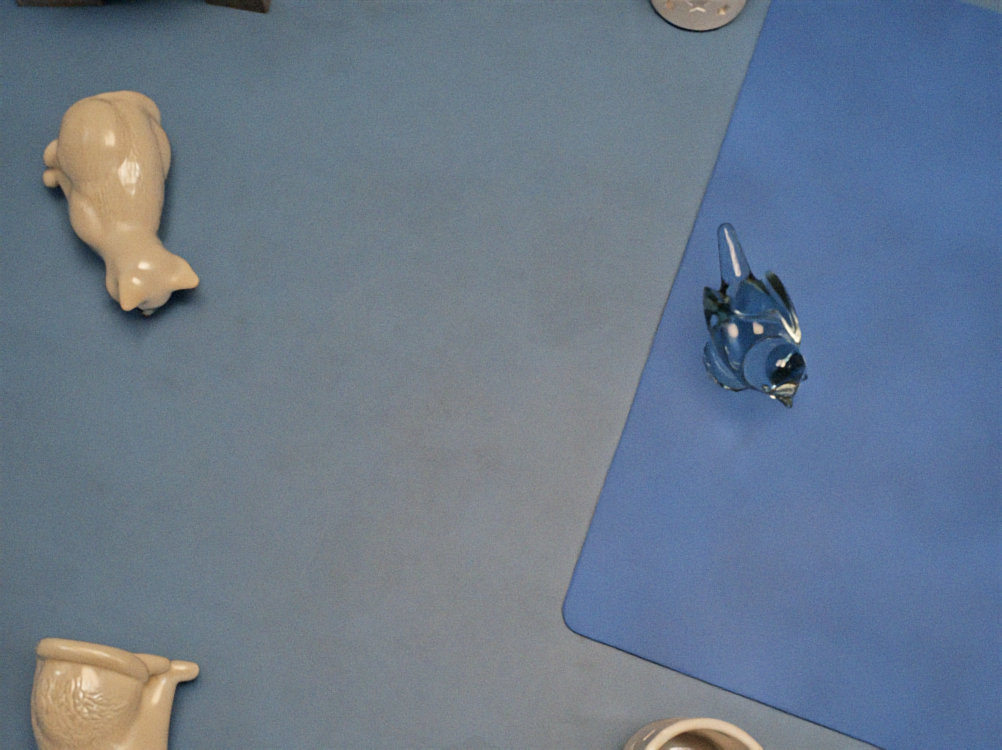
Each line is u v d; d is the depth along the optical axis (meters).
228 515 0.638
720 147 0.707
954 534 0.621
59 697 0.542
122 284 0.637
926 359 0.654
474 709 0.601
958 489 0.629
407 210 0.697
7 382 0.667
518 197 0.699
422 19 0.743
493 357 0.665
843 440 0.639
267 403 0.659
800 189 0.691
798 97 0.712
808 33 0.727
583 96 0.721
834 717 0.591
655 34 0.735
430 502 0.637
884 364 0.653
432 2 0.747
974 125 0.703
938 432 0.640
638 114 0.716
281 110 0.723
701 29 0.729
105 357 0.671
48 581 0.628
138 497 0.642
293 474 0.645
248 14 0.747
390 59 0.733
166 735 0.567
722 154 0.700
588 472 0.641
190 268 0.657
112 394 0.663
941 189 0.689
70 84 0.733
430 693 0.604
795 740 0.592
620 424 0.650
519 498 0.637
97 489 0.644
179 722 0.602
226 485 0.643
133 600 0.623
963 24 0.727
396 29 0.740
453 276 0.682
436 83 0.726
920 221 0.682
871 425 0.642
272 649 0.613
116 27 0.746
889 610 0.608
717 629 0.607
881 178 0.692
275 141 0.715
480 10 0.744
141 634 0.617
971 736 0.586
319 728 0.599
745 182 0.694
